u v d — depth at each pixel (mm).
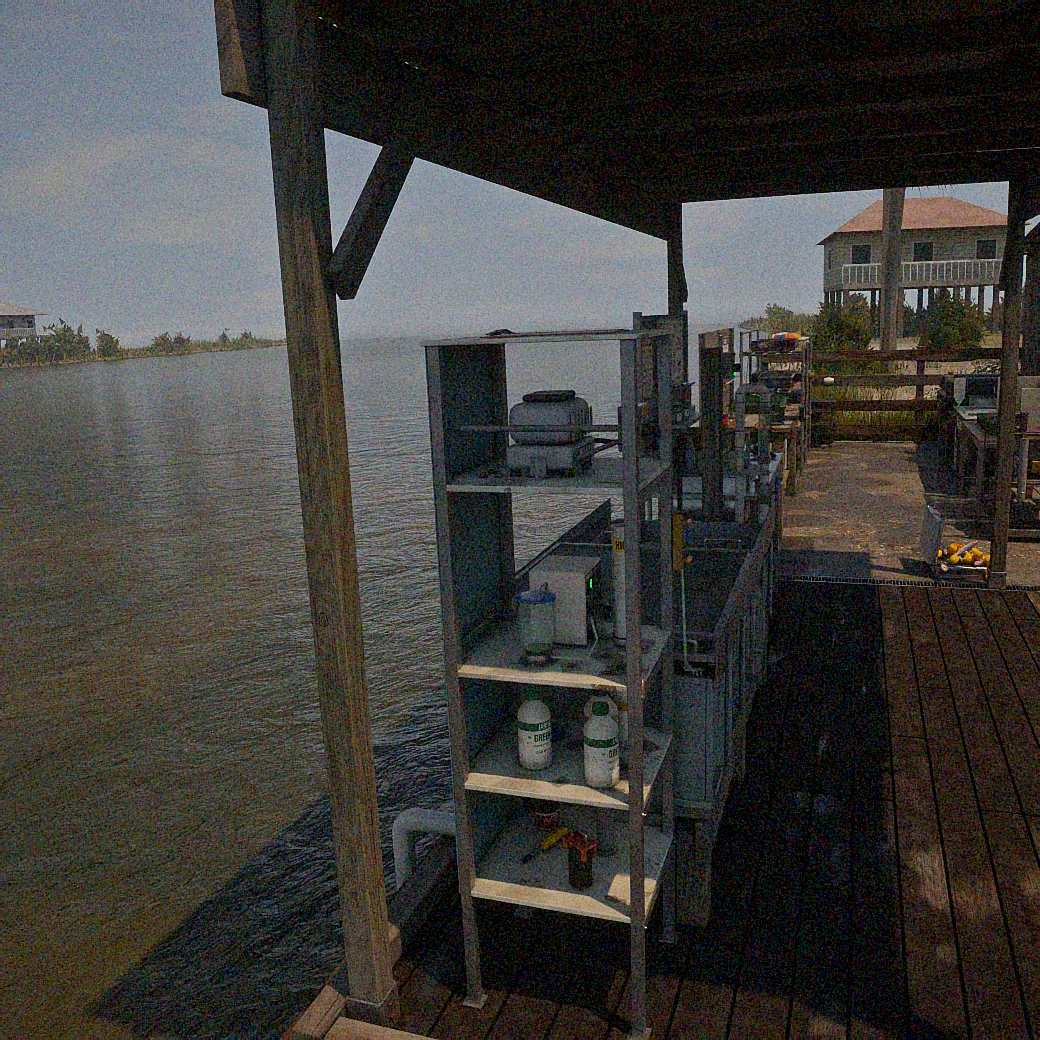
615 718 2402
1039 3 2847
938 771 3630
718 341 8310
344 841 2282
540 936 2771
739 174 5381
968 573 6119
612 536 2373
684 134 4168
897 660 4793
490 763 2457
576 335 2014
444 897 2984
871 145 4523
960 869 2985
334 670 2184
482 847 2573
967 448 8667
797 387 10037
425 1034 2395
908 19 2925
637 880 2250
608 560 3663
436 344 2122
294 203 1969
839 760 3766
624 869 2486
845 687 4488
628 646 2131
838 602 5781
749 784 3613
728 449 5823
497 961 2668
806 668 4750
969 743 3846
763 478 4448
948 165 5013
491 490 2164
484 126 3096
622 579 2381
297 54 1899
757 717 4207
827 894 2900
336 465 2097
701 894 2750
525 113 3686
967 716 4100
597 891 2395
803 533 7583
